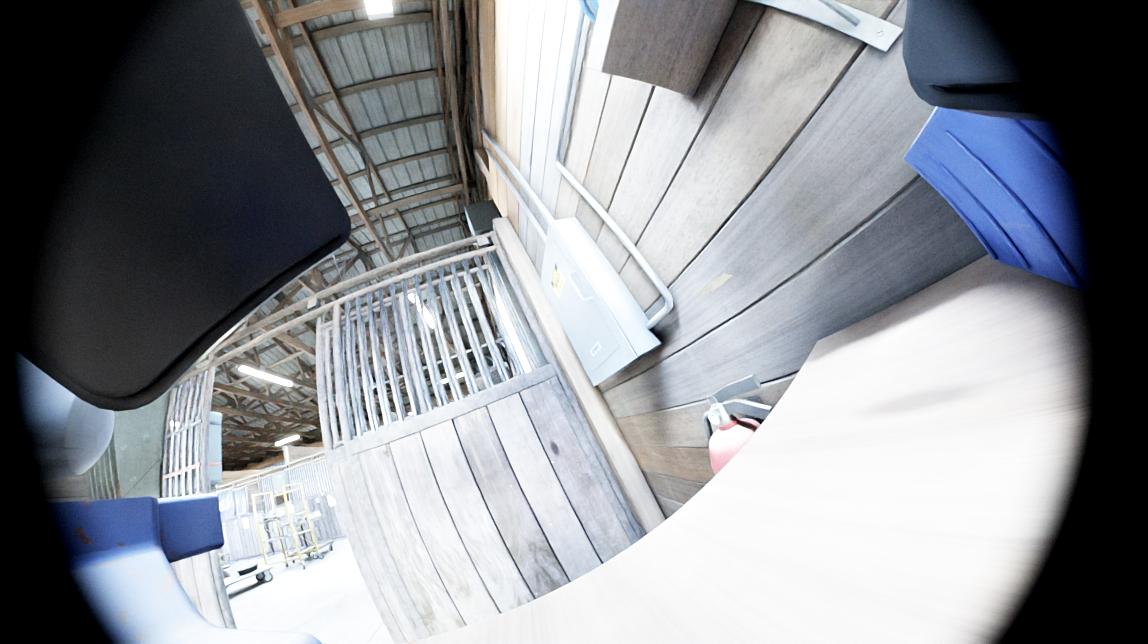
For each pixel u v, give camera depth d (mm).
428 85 1806
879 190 111
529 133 782
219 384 2119
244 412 3030
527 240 1305
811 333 238
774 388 314
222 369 3205
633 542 828
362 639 600
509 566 731
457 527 776
